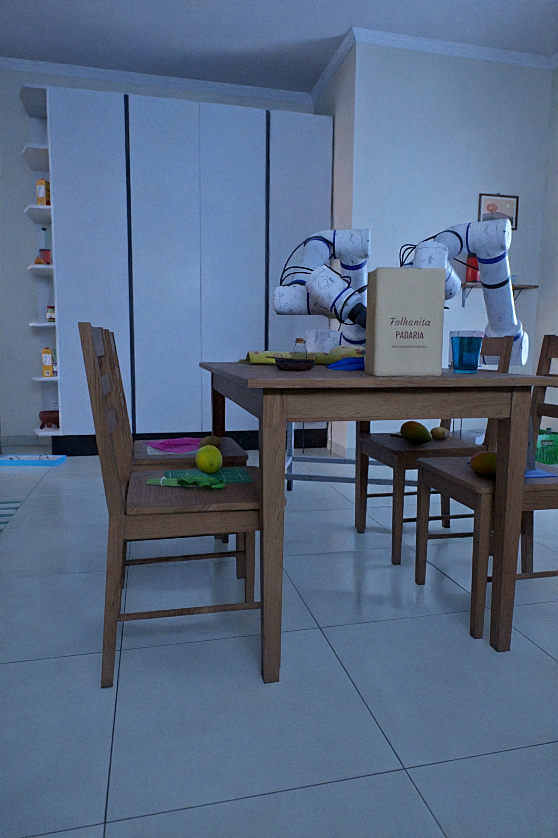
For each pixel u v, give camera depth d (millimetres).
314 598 1844
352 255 2326
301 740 1179
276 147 4174
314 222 4310
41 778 1069
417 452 2084
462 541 2400
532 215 4260
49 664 1450
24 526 2542
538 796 1038
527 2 3440
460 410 1404
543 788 1057
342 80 4075
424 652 1524
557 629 1656
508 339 2136
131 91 4435
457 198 4102
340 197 4165
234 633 1615
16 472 3606
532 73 4118
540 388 1941
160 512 1323
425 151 4001
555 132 4131
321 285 1740
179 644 1553
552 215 4178
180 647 1537
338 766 1107
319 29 3755
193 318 4187
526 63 4082
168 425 4241
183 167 4039
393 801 1023
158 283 4097
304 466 3869
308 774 1086
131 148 3943
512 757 1136
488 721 1245
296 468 3803
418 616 1730
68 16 3634
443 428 2294
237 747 1157
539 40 3863
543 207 4271
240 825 969
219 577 2004
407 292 1338
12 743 1162
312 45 3956
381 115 3894
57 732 1197
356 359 1722
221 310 4227
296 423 4475
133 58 4159
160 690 1345
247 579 1785
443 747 1163
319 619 1703
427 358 1361
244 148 4121
